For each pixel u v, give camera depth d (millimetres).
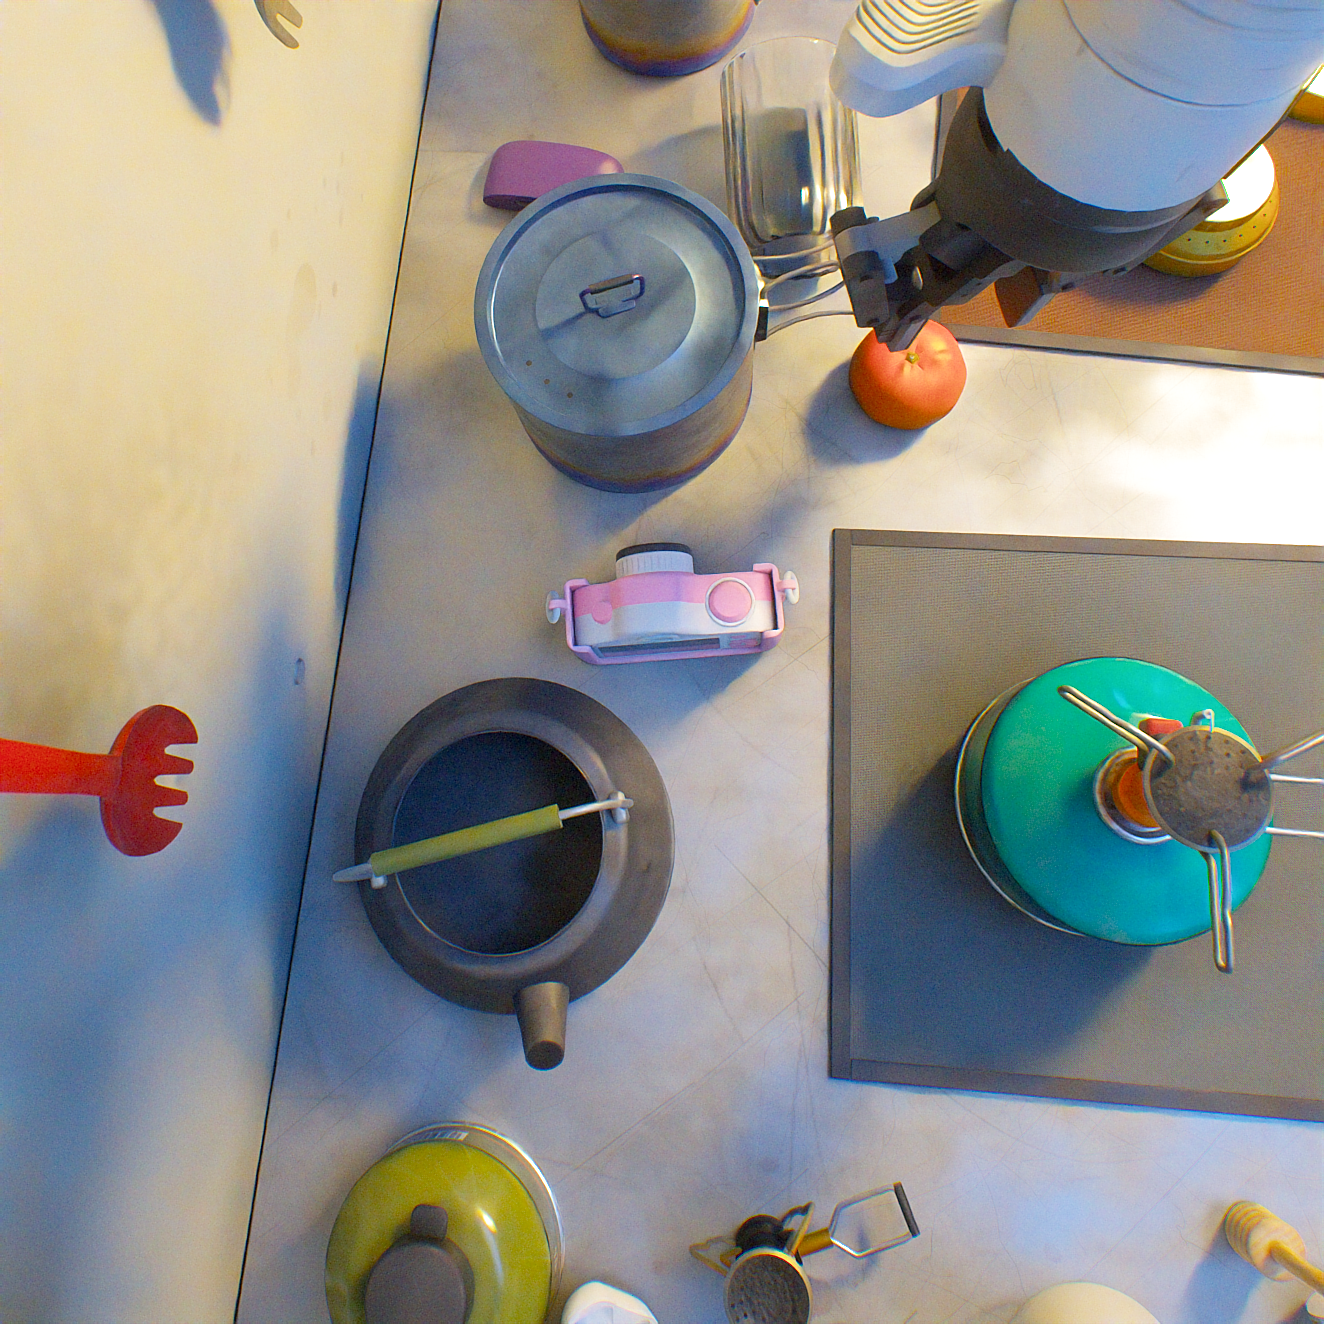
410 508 613
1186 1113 499
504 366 525
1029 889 472
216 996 478
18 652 335
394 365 638
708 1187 511
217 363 445
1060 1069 507
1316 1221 484
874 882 536
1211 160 322
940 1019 517
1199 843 390
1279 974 508
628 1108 523
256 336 478
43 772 274
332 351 562
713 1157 514
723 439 582
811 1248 484
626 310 527
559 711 522
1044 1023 512
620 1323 480
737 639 542
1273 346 586
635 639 526
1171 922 457
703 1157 514
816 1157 509
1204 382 587
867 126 648
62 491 351
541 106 674
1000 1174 500
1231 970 369
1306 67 290
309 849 570
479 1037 538
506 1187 483
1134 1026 508
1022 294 498
